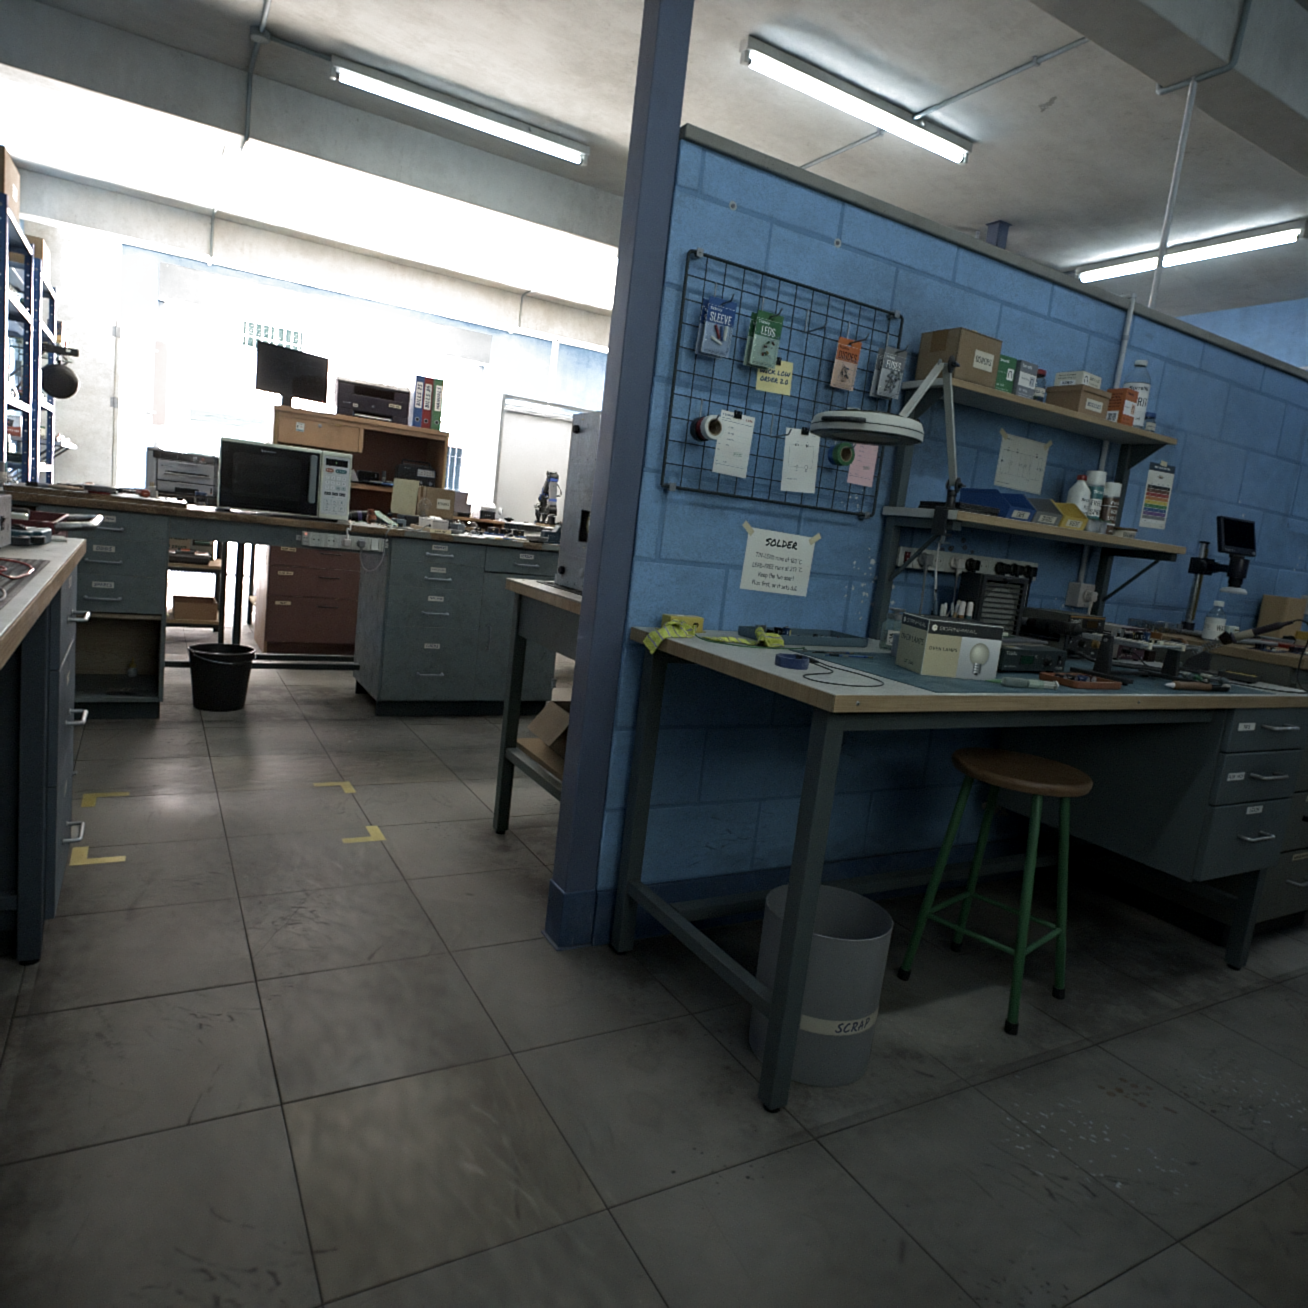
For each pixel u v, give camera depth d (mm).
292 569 5060
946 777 2625
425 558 3904
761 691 2210
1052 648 2002
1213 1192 1488
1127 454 2700
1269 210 4200
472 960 1958
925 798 2594
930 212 4712
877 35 3151
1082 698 1715
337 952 1924
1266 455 3192
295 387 5124
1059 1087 1739
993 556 2550
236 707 3797
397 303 7218
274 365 4997
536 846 2665
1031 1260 1295
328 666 4188
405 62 3754
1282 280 5103
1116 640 1966
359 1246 1183
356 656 4335
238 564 4106
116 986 1704
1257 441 3143
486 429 6771
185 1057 1522
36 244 4647
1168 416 2852
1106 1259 1313
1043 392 2334
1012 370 2247
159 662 3501
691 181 1862
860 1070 1684
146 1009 1644
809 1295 1190
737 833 2255
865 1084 1673
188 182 5658
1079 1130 1611
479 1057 1617
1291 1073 1890
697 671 2100
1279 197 4051
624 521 1939
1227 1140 1634
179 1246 1151
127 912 1990
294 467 3984
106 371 6627
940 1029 1900
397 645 3912
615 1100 1542
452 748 3613
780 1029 1526
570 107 3989
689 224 1878
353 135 4273
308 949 1922
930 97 3533
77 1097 1397
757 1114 1550
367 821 2708
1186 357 2843
